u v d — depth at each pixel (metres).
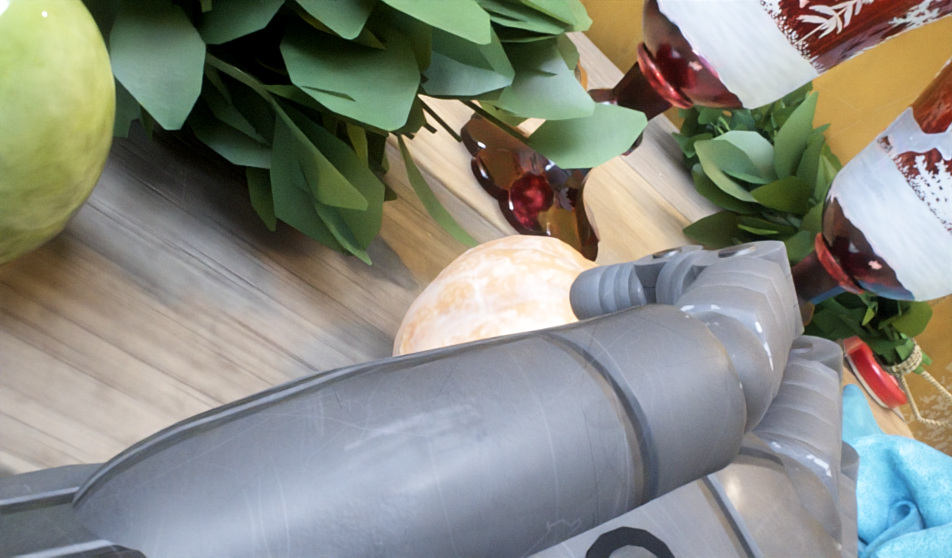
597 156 0.207
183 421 0.058
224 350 0.167
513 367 0.062
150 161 0.184
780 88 0.277
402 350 0.175
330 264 0.211
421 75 0.171
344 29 0.156
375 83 0.161
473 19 0.153
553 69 0.200
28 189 0.108
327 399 0.058
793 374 0.099
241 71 0.155
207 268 0.177
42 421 0.130
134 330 0.154
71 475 0.058
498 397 0.059
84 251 0.156
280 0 0.155
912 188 0.300
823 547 0.069
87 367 0.142
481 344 0.065
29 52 0.098
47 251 0.150
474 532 0.055
